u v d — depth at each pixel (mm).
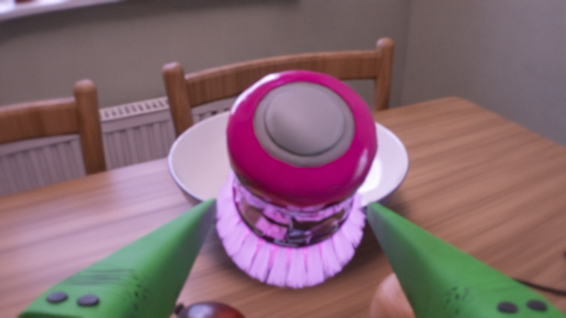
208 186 560
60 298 81
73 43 961
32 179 954
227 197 199
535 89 1044
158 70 1091
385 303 244
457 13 1214
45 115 648
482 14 1135
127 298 89
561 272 468
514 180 652
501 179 655
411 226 154
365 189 560
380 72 904
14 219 554
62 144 951
